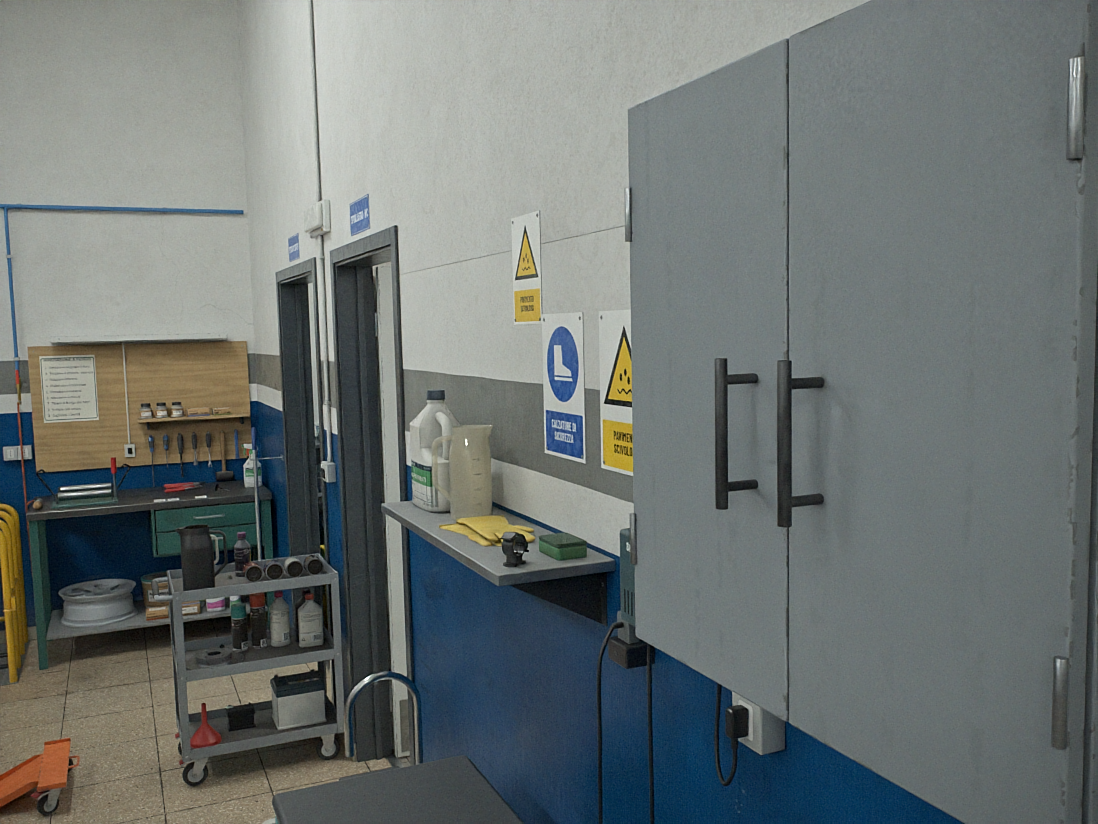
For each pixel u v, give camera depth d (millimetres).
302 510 5436
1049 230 623
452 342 2678
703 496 1011
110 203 5979
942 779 733
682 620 1064
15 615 5425
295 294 5331
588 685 2008
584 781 2054
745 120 908
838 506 821
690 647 1052
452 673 2857
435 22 2649
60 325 5920
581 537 1997
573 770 2103
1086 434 619
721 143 945
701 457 1010
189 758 3918
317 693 4252
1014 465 658
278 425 5644
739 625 965
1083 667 634
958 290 692
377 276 4004
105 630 5557
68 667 5461
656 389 1086
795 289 856
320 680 4252
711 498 997
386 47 3104
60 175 5859
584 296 1919
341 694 4150
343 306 3996
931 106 705
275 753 4279
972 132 673
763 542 921
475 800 2063
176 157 6109
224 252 6266
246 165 6226
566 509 2056
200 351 6238
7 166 5744
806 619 869
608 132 1789
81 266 5941
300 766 4144
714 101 951
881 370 766
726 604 984
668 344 1057
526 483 2250
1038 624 648
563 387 2029
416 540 3125
